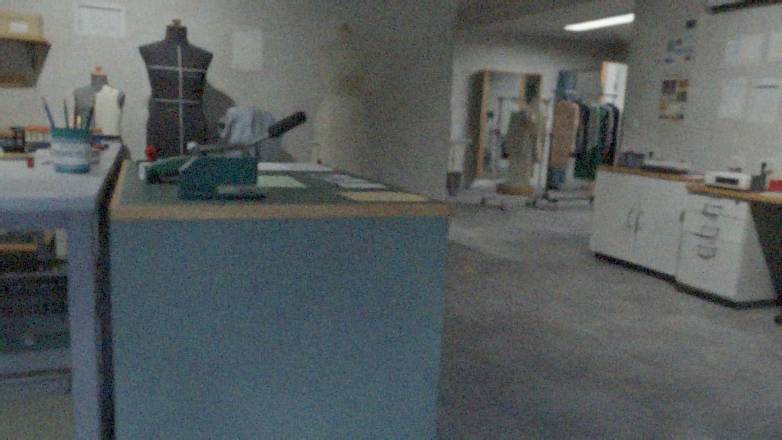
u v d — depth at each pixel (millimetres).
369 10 4588
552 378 2643
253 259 1156
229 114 4070
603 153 8225
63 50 3883
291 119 1254
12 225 986
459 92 9793
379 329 1284
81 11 3881
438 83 4905
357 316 1259
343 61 4100
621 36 9769
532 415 2294
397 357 1312
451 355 2846
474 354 2873
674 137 4993
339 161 4167
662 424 2276
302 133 4558
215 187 1211
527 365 2773
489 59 9894
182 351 1135
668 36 5015
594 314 3594
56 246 4063
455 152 9954
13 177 1208
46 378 1596
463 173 10078
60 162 1312
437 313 1333
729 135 4526
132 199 1134
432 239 1294
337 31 4148
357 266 1239
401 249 1270
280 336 1203
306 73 4491
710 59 4665
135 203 1089
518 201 8837
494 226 6542
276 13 4337
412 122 4879
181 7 4098
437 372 1360
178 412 1152
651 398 2494
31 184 1119
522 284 4194
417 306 1309
